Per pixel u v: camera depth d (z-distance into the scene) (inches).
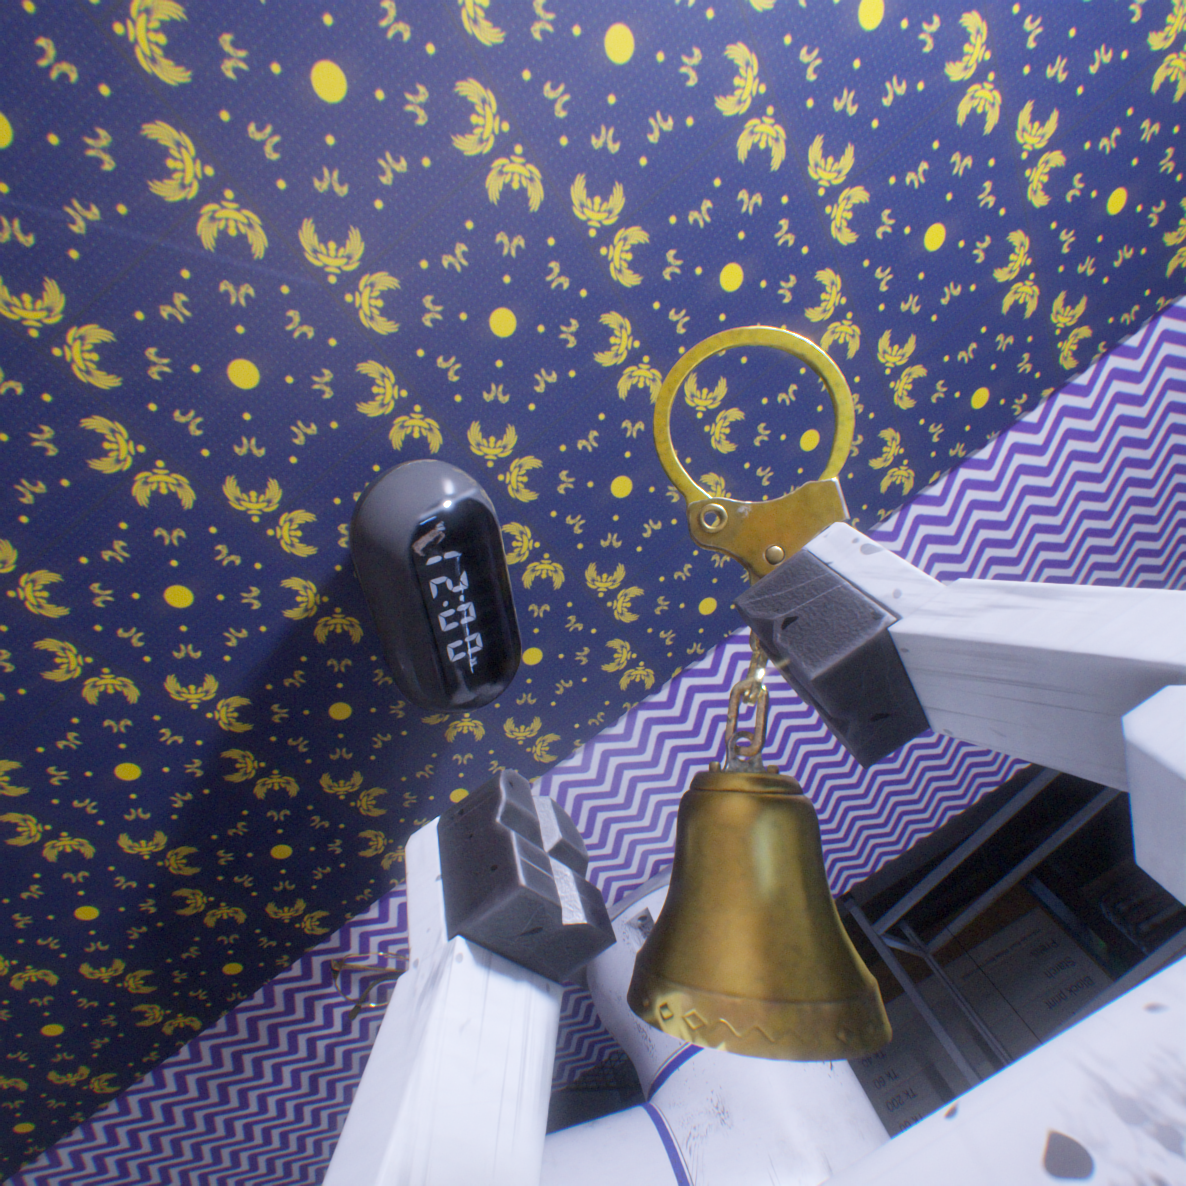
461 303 11.54
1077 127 13.07
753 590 2.64
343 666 14.36
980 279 14.09
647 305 12.43
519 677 15.82
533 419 12.88
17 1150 19.05
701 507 3.27
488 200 10.90
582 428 13.25
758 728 3.06
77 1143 19.80
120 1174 21.13
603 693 16.80
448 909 2.43
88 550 11.80
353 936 18.76
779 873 2.60
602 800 18.88
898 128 12.14
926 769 22.66
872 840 23.91
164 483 11.61
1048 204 13.69
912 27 11.40
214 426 11.40
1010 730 2.20
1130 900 91.99
